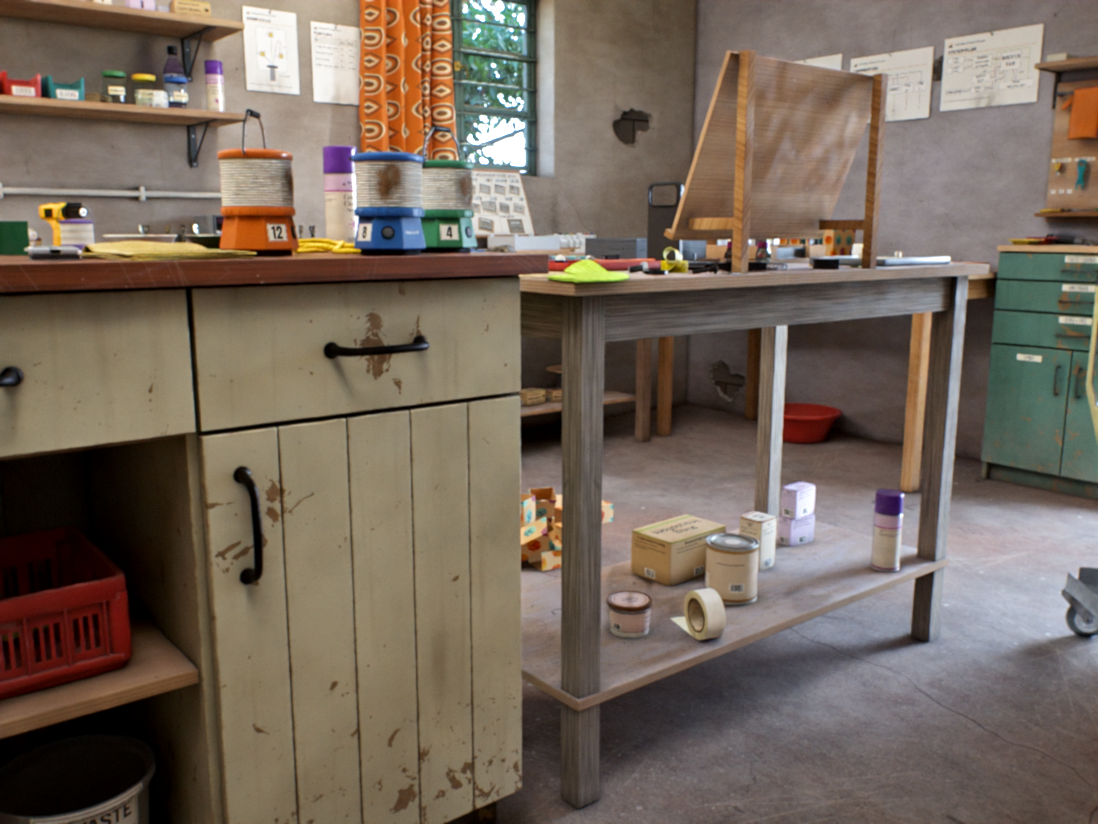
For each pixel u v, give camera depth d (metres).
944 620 2.413
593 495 1.537
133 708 1.488
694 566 2.129
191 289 1.098
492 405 1.383
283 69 3.719
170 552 1.239
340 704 1.299
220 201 3.648
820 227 1.955
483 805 1.484
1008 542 3.020
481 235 4.195
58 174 3.297
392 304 1.259
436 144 4.120
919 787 1.690
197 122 3.437
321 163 3.874
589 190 4.752
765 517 2.184
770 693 2.033
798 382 4.793
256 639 1.209
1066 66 3.539
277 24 3.679
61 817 1.171
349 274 1.187
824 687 2.061
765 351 2.559
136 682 1.162
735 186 1.629
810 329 4.702
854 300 1.916
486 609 1.431
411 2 3.897
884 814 1.613
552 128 4.571
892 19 4.182
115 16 3.118
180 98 3.286
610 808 1.629
